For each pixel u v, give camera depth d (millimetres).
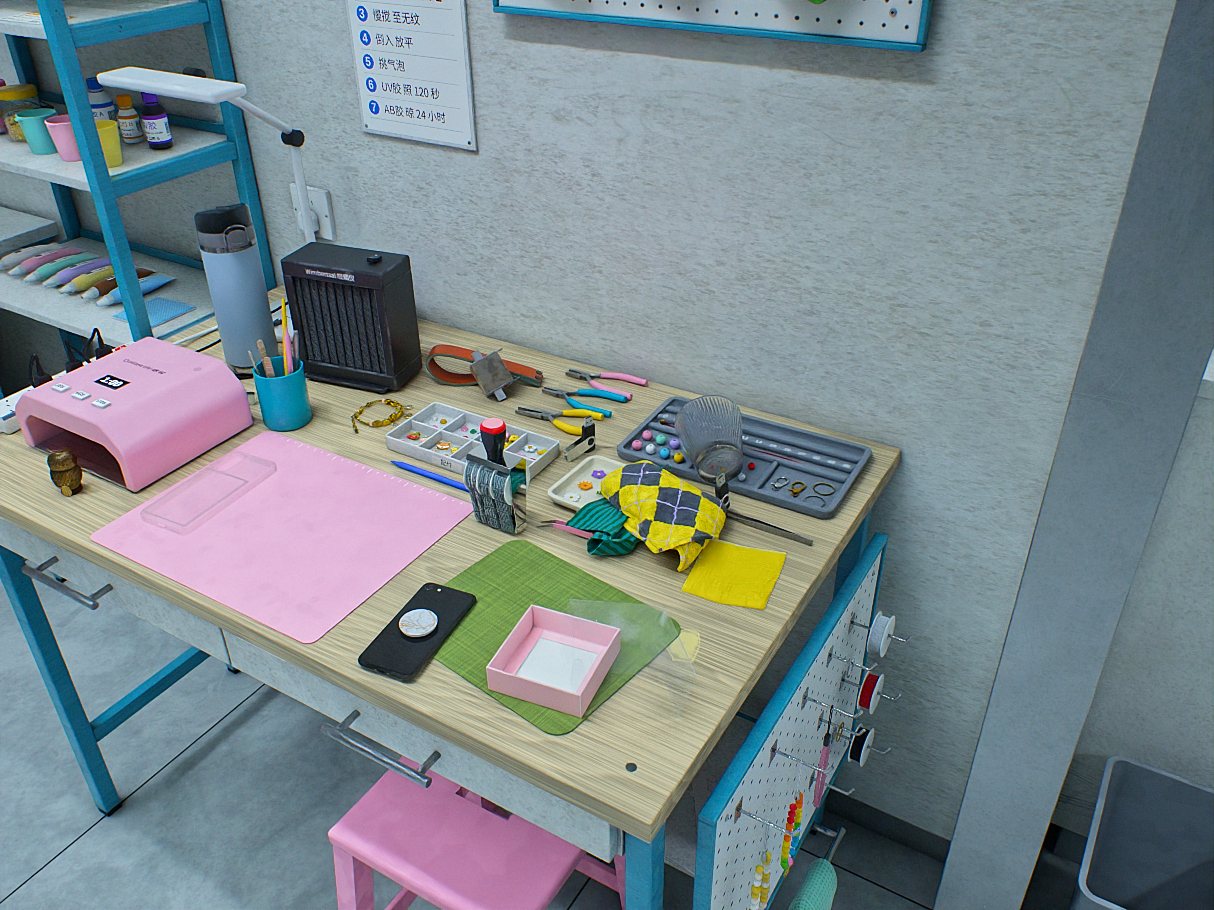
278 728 1970
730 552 1182
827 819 1775
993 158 1140
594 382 1519
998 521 1348
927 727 1579
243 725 1978
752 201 1319
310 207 1749
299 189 1643
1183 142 821
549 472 1333
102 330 1766
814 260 1312
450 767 1045
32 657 2146
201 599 1128
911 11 1096
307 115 1664
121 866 1717
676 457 1331
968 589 1422
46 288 1926
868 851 1720
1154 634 1427
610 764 926
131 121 1716
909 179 1200
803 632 1622
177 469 1352
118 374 1379
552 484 1309
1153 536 1361
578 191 1454
